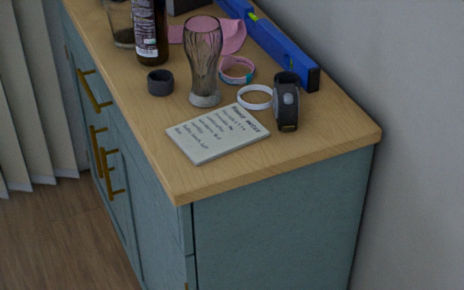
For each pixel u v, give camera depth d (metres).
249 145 1.065
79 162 2.232
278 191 1.103
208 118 1.106
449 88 0.925
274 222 1.153
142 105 1.146
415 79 0.994
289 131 1.089
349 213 1.238
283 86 1.078
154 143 1.069
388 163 1.138
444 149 0.977
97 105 1.308
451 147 0.960
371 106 1.135
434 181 1.025
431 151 1.010
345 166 1.140
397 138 1.089
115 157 1.512
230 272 1.191
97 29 1.344
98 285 1.890
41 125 1.991
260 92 1.175
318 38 1.239
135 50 1.282
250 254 1.182
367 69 1.112
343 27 1.144
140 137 1.085
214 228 1.091
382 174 1.168
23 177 2.097
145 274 1.677
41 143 2.043
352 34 1.123
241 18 1.330
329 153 1.073
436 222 1.052
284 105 1.061
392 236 1.198
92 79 1.494
